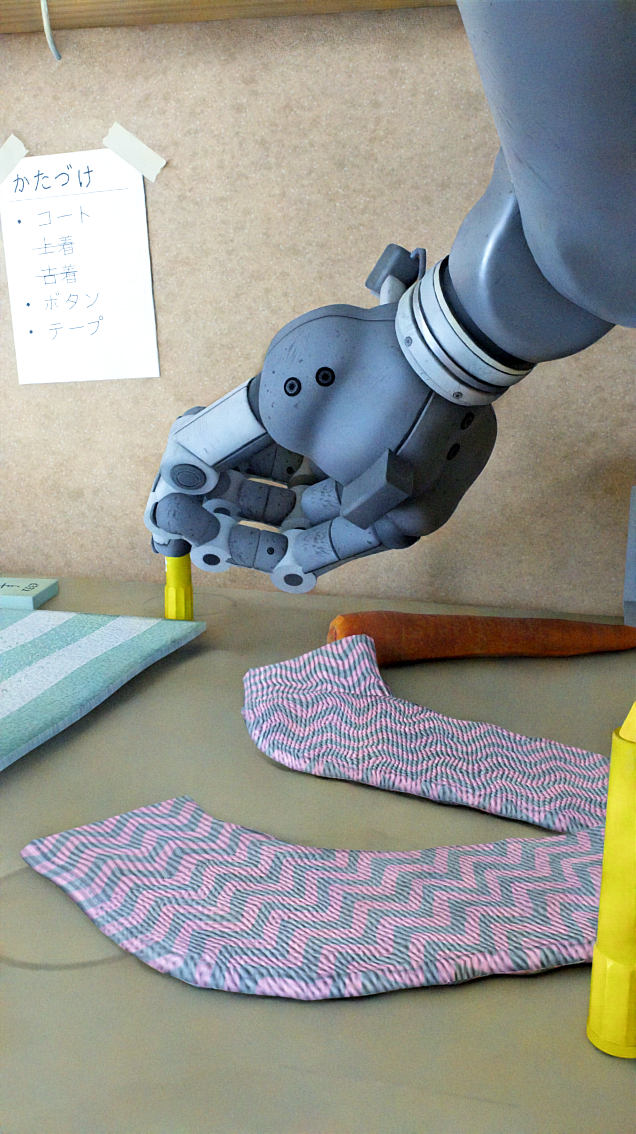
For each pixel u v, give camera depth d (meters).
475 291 0.413
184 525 0.519
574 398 0.671
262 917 0.303
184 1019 0.270
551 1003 0.278
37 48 0.710
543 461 0.683
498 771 0.403
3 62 0.718
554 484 0.684
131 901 0.312
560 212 0.364
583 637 0.563
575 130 0.327
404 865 0.334
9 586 0.674
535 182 0.360
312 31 0.665
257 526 0.740
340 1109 0.240
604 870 0.254
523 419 0.681
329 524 0.523
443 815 0.385
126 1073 0.251
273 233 0.696
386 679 0.534
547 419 0.677
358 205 0.679
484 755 0.419
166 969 0.284
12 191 0.733
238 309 0.712
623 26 0.294
